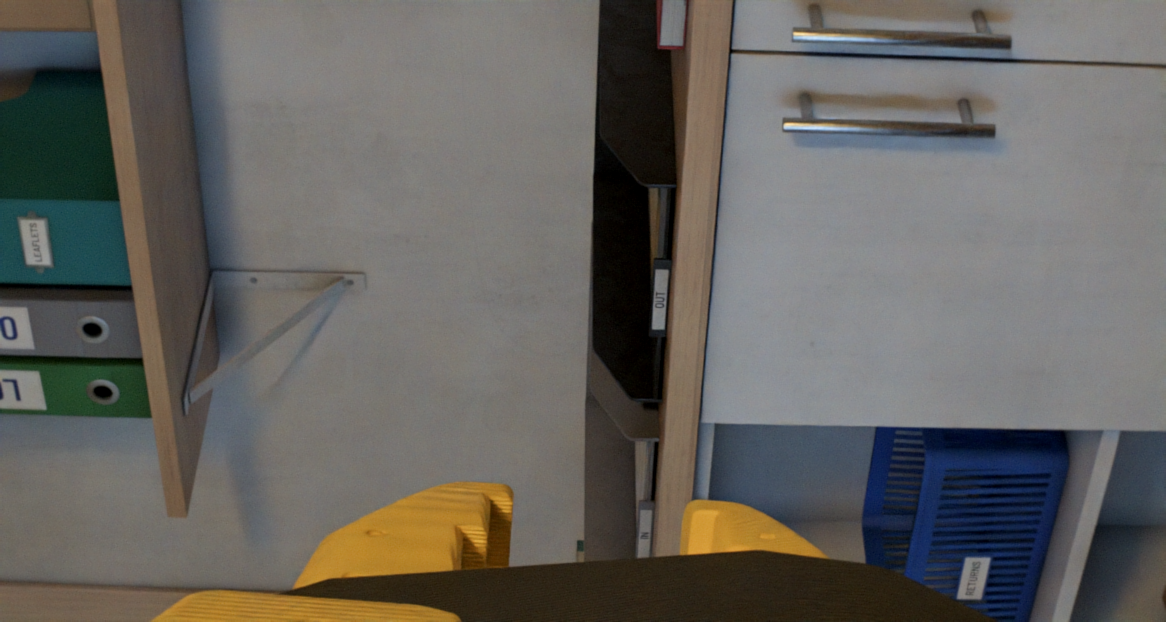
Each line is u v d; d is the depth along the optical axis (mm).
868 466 2527
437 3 2141
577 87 2207
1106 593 2502
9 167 2033
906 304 1782
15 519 2648
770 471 2534
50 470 2588
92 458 2573
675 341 1796
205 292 2344
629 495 2258
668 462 1890
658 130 1817
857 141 1671
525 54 2181
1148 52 1611
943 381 1839
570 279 2377
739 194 1708
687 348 1801
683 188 1690
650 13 1958
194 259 2267
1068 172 1688
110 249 2021
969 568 2130
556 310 2407
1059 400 1852
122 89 1888
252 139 2255
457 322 2421
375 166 2277
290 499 2615
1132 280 1761
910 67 1624
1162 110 1646
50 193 1996
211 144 2260
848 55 1621
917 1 1585
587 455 2307
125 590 2718
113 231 2008
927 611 125
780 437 2497
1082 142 1668
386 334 2434
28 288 2090
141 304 2054
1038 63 1621
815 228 1730
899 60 1620
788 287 1771
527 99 2218
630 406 1993
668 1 1646
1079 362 1823
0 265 2033
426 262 2364
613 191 2157
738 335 1807
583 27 2158
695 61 1610
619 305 2022
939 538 2100
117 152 1934
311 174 2285
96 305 2079
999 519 2086
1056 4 1584
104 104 2134
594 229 2110
